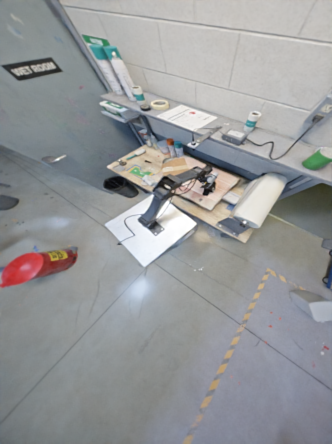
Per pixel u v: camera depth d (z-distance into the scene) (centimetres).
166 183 55.5
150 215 62.2
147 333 121.1
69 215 179.6
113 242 162.7
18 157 234.5
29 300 130.7
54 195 195.5
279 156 57.3
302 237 174.1
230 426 96.6
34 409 97.7
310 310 112.7
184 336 120.8
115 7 57.2
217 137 64.3
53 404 99.1
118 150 157.8
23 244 158.1
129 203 192.6
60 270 137.1
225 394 104.2
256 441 93.7
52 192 198.2
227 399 103.0
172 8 48.3
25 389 102.3
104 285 139.2
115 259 152.8
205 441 93.1
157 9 50.7
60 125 103.2
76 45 84.6
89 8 62.9
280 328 125.9
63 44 80.6
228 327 125.1
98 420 96.1
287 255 161.4
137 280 142.6
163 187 55.5
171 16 50.4
